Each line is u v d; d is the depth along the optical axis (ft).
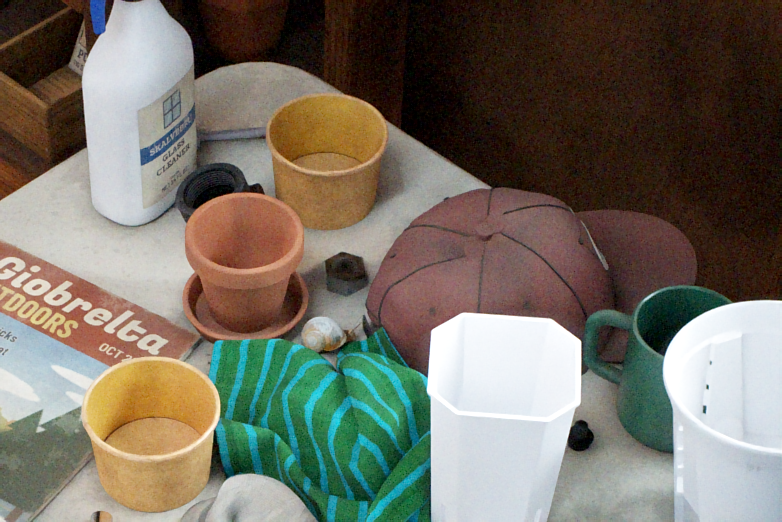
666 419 4.999
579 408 5.197
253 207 5.315
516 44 7.557
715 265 7.418
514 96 7.719
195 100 5.971
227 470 5.057
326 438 4.942
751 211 7.141
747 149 6.997
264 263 5.399
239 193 5.305
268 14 7.138
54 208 5.692
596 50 7.270
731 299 7.453
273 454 5.024
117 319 5.386
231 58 7.310
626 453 5.101
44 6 7.546
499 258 5.101
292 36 7.414
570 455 5.100
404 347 5.164
